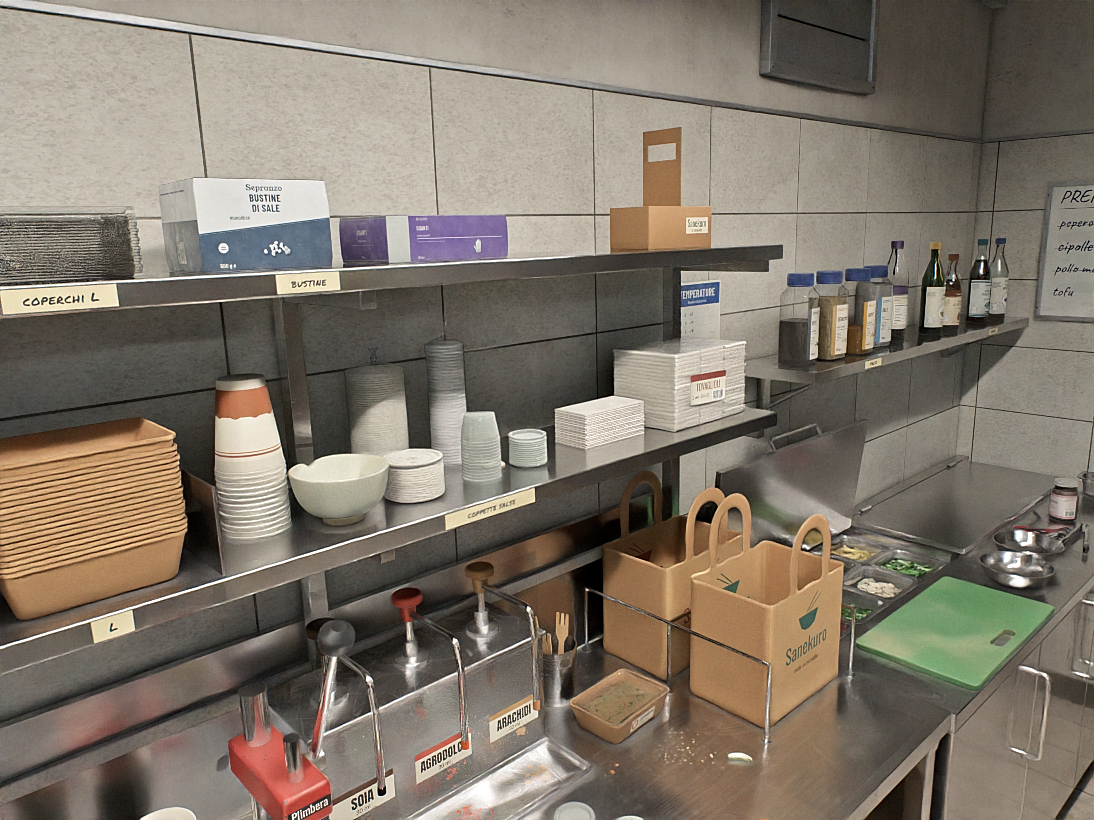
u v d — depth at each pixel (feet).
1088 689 7.684
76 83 3.408
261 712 3.101
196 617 4.081
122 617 2.863
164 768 3.984
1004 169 9.751
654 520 6.371
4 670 2.637
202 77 3.743
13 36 3.240
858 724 4.968
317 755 3.099
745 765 4.618
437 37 4.563
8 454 3.003
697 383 5.207
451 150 4.718
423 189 4.626
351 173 4.312
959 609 6.442
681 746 4.803
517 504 4.082
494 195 4.976
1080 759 7.881
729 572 5.487
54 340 3.486
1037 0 9.227
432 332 4.806
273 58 3.950
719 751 4.748
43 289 2.560
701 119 6.215
